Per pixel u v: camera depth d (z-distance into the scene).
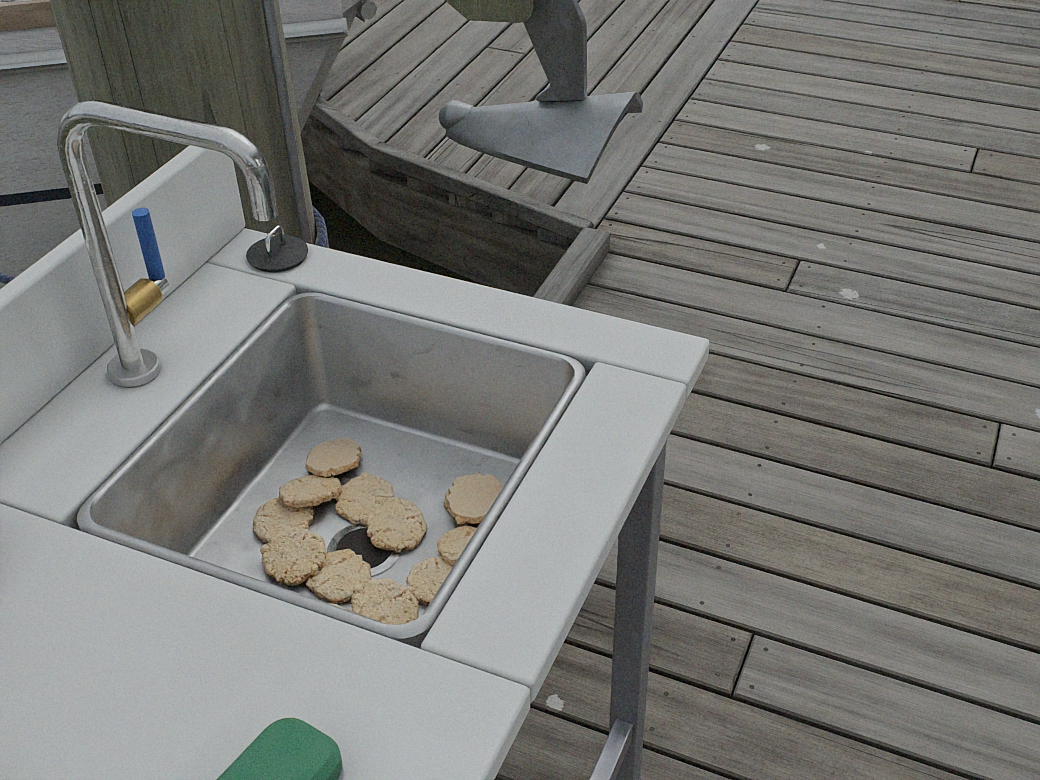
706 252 3.019
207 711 0.928
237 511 1.320
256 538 1.289
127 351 1.217
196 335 1.294
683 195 3.230
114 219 1.235
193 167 1.332
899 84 3.704
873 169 3.317
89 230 1.125
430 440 1.403
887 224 3.102
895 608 2.152
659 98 3.664
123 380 1.222
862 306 2.836
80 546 1.062
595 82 3.754
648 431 1.165
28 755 0.902
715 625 2.119
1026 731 1.949
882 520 2.307
